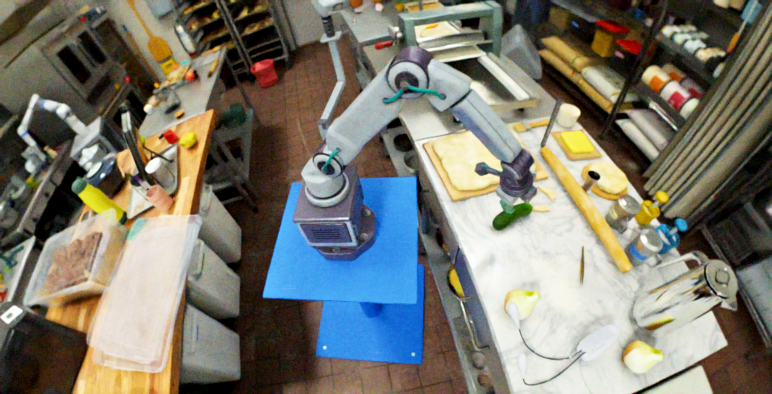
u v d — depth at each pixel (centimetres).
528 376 60.4
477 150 90.5
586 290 65.4
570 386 56.6
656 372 51.0
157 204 112.3
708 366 102.3
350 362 159.8
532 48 148.4
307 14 342.4
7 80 164.4
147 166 116.7
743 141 72.6
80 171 240.1
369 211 94.7
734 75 65.3
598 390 54.1
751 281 92.1
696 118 99.8
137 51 328.8
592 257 68.7
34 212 183.8
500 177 53.6
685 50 93.6
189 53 339.8
